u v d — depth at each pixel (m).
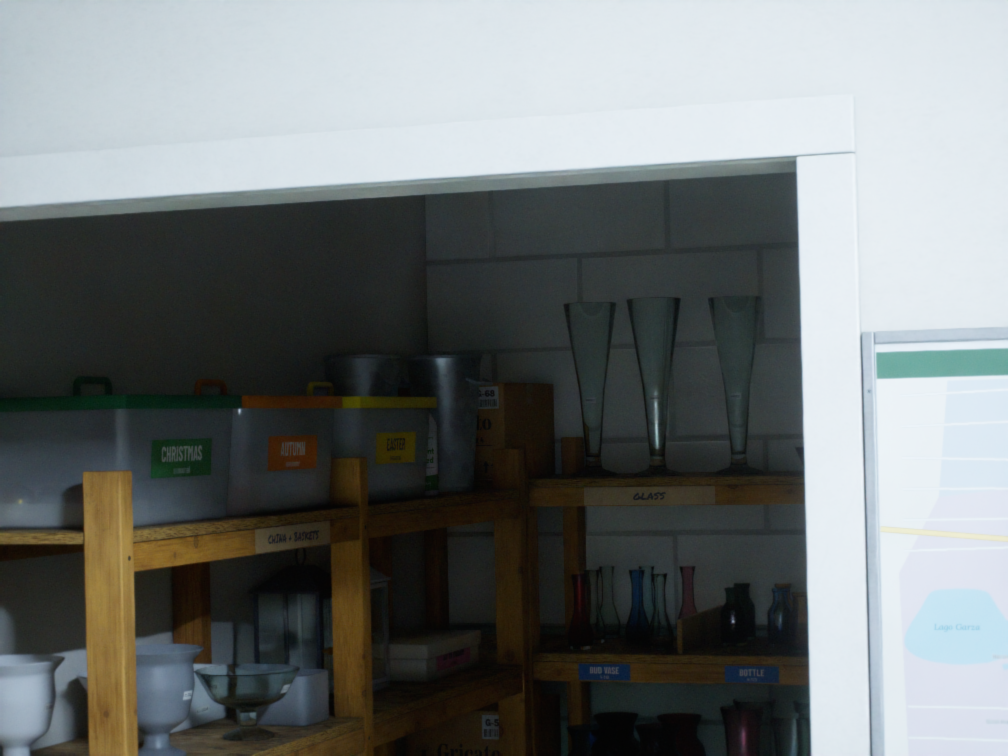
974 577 2.086
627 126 2.205
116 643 3.230
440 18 2.292
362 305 5.098
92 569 3.245
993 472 2.081
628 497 4.853
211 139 2.383
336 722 3.988
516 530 4.885
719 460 5.216
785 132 2.150
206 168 2.367
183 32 2.396
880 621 2.114
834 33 2.150
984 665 2.082
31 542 3.281
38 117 2.458
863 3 2.140
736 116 2.167
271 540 3.709
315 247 4.862
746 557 5.190
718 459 5.216
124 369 4.054
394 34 2.310
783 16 2.167
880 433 2.118
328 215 4.932
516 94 2.263
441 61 2.292
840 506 2.127
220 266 4.429
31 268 3.763
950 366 2.096
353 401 4.132
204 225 4.369
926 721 2.100
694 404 5.237
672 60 2.206
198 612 4.169
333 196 2.402
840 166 2.131
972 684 2.086
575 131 2.224
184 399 3.476
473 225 5.435
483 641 5.214
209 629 4.193
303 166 2.327
